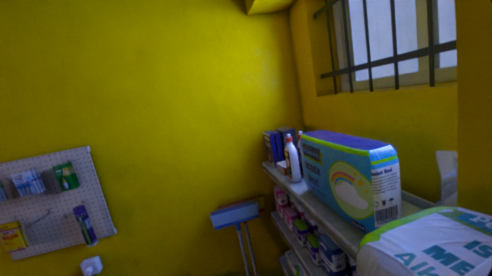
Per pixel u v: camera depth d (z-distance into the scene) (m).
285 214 1.180
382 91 0.747
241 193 1.347
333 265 0.737
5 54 1.005
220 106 1.246
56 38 1.040
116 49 1.099
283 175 1.058
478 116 0.165
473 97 0.166
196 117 1.227
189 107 1.212
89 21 1.058
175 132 1.215
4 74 1.016
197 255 1.345
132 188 1.210
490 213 0.169
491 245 0.109
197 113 1.225
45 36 1.030
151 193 1.235
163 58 1.150
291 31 1.258
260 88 1.279
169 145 1.219
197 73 1.195
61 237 1.149
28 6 0.998
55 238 1.144
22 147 1.074
